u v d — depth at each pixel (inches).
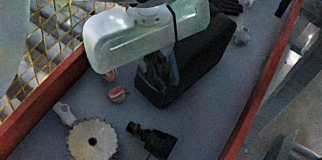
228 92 35.68
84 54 30.95
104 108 31.20
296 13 41.57
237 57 39.14
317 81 90.22
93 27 15.99
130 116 31.33
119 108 31.58
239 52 39.71
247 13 44.58
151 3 14.95
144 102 32.63
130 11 17.29
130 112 31.60
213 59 32.92
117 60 17.35
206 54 29.79
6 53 3.16
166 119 32.02
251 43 41.15
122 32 15.80
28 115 26.33
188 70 28.36
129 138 29.92
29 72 39.77
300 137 77.23
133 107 32.01
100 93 32.10
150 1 14.86
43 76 40.03
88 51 16.68
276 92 55.56
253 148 72.72
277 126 77.82
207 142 31.44
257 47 40.96
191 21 18.78
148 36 17.57
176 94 30.88
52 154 27.16
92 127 27.78
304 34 101.60
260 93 32.10
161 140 30.53
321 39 43.54
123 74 34.09
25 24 3.55
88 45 16.32
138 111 31.86
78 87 31.92
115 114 31.09
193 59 28.14
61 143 28.00
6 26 3.03
